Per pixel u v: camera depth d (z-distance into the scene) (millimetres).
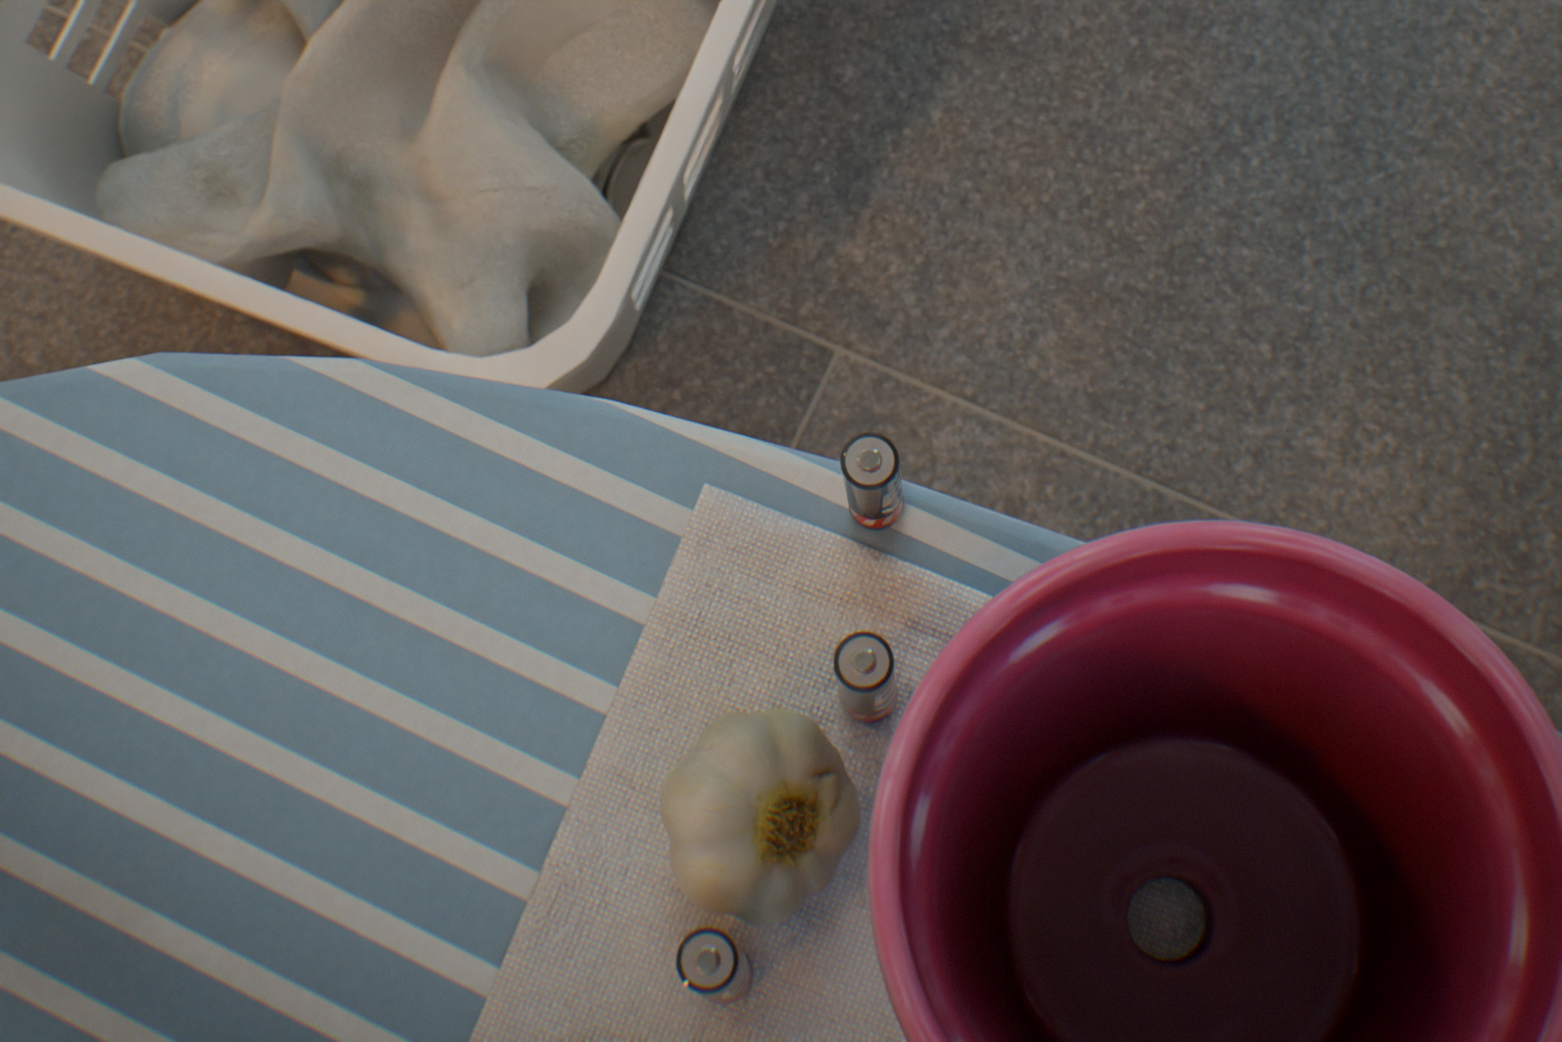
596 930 656
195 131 1533
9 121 1466
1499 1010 549
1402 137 1605
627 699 676
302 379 712
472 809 669
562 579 689
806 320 1588
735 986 618
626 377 1582
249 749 678
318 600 691
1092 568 556
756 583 684
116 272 1626
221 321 1611
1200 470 1541
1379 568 551
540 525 694
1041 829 646
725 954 606
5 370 1608
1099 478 1543
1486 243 1578
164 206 1456
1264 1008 628
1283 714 626
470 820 668
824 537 687
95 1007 658
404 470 701
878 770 666
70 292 1623
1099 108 1624
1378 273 1576
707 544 688
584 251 1506
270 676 684
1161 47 1636
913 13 1654
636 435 701
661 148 1345
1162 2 1646
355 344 1318
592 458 699
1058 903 640
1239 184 1601
